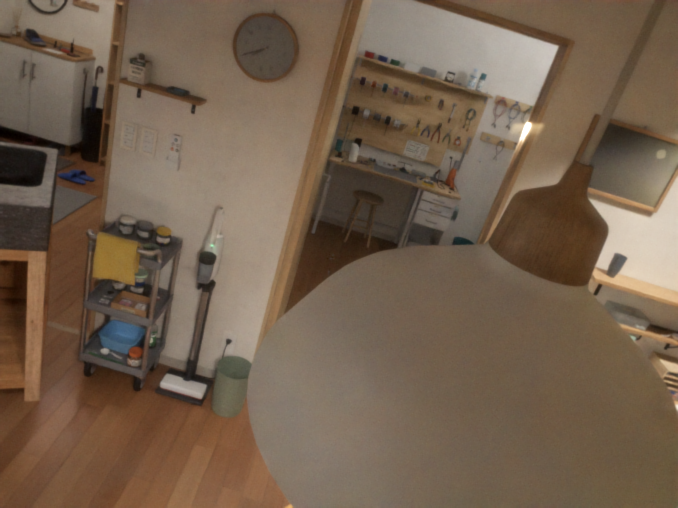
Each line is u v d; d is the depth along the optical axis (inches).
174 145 89.63
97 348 99.22
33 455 81.97
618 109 81.54
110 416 93.27
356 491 10.49
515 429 10.16
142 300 96.13
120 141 90.91
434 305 12.12
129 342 103.18
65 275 127.68
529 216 12.11
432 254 14.16
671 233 88.46
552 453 10.04
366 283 13.47
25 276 105.89
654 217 87.67
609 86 80.35
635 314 93.94
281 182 91.46
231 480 88.35
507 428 10.16
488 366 10.89
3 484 76.28
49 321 111.11
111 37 176.48
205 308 98.94
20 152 93.85
